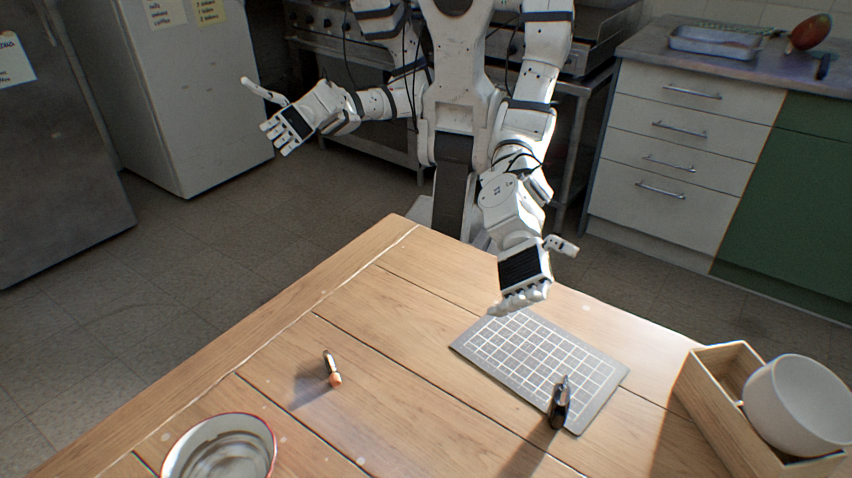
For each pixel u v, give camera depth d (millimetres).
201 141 2606
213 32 2450
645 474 740
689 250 2229
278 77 3672
